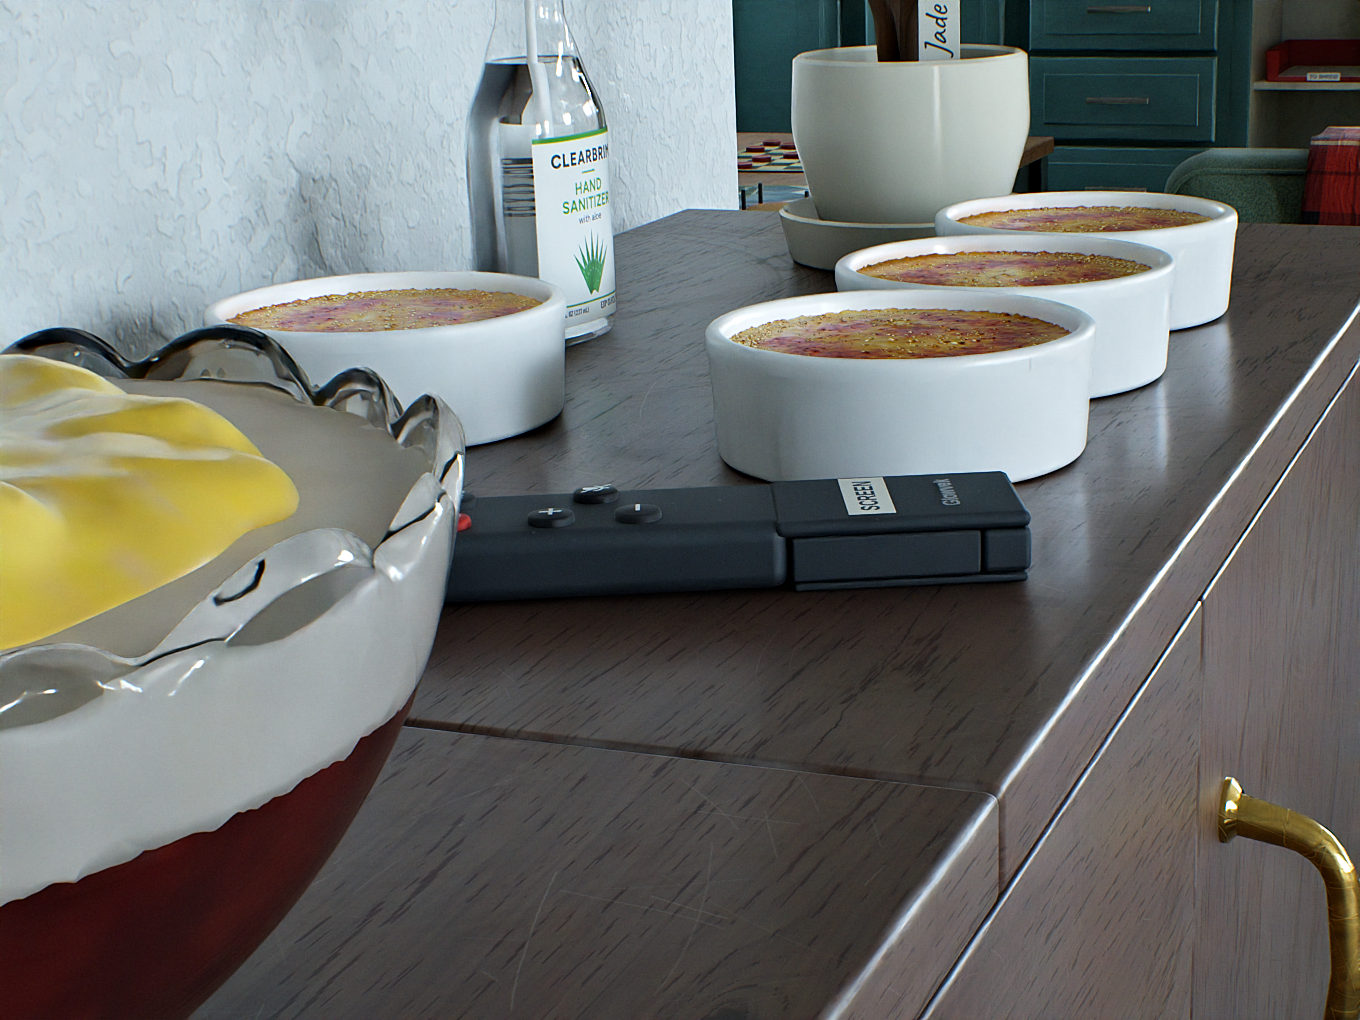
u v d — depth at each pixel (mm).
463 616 575
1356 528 999
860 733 490
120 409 342
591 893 417
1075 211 969
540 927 404
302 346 721
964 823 443
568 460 725
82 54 824
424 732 498
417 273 827
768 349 709
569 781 469
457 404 734
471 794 464
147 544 298
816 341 719
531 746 488
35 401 356
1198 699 668
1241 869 772
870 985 387
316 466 355
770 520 583
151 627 281
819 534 582
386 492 338
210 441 340
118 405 344
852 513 585
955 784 463
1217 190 2375
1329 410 886
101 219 841
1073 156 5019
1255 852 798
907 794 458
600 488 608
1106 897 569
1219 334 887
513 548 578
